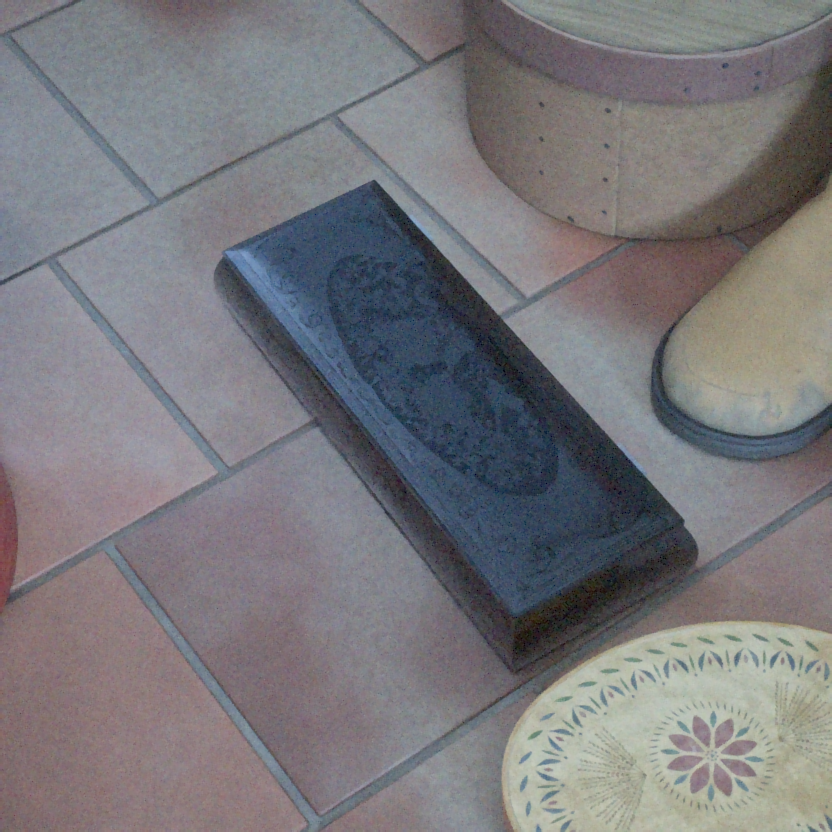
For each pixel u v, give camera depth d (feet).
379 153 4.381
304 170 4.357
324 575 3.649
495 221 4.223
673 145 3.937
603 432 3.580
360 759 3.395
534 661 3.497
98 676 3.533
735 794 2.983
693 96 3.797
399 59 4.585
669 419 3.754
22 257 4.230
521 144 4.131
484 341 3.711
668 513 3.447
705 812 2.966
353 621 3.580
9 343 4.068
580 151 4.015
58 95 4.582
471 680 3.486
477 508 3.459
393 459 3.563
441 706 3.455
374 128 4.434
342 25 4.676
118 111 4.519
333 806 3.343
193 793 3.370
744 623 3.179
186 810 3.349
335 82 4.544
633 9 3.817
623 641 3.521
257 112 4.491
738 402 3.675
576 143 4.004
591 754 3.040
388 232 3.912
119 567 3.699
